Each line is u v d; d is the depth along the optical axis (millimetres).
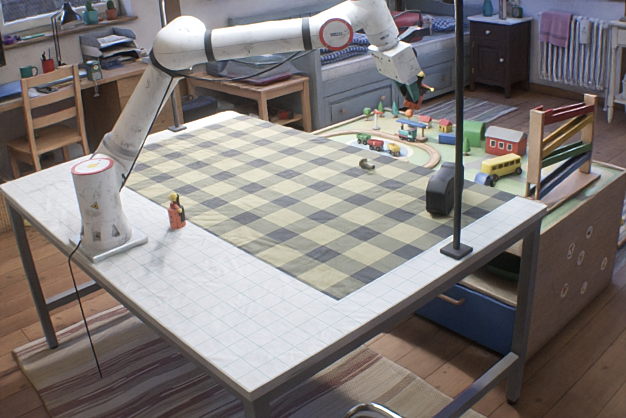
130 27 4457
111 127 4037
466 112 5018
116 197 1690
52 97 3396
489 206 1807
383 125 3198
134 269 1618
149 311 1438
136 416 2148
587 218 2301
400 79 1644
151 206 1968
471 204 1827
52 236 1851
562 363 2245
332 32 1487
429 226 1723
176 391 2266
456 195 1518
